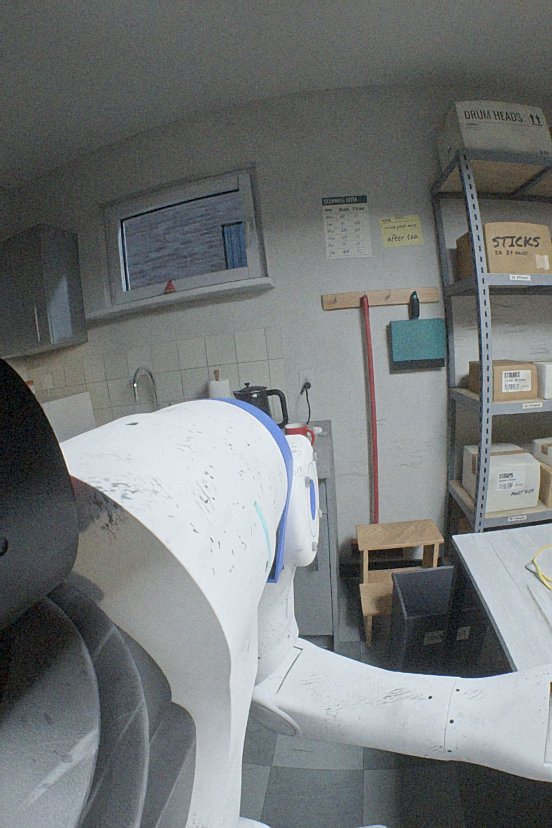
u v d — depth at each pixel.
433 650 1.013
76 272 1.693
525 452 1.327
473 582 0.690
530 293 1.376
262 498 0.135
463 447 1.623
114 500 0.078
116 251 1.704
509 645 0.487
